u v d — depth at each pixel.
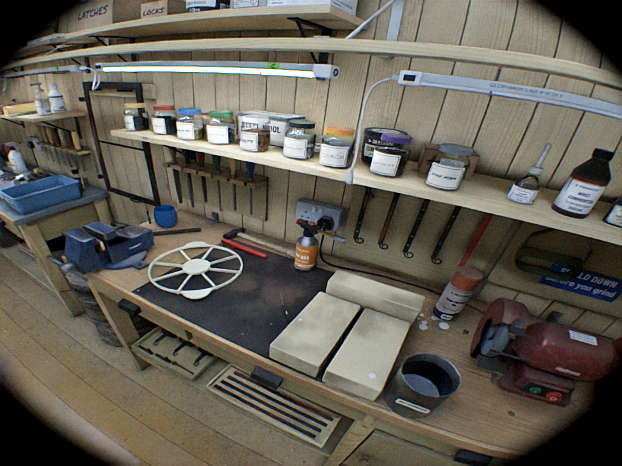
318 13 0.521
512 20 0.528
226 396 1.106
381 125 0.775
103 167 1.369
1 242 1.852
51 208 1.336
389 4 0.558
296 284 0.919
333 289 0.795
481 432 0.522
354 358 0.622
